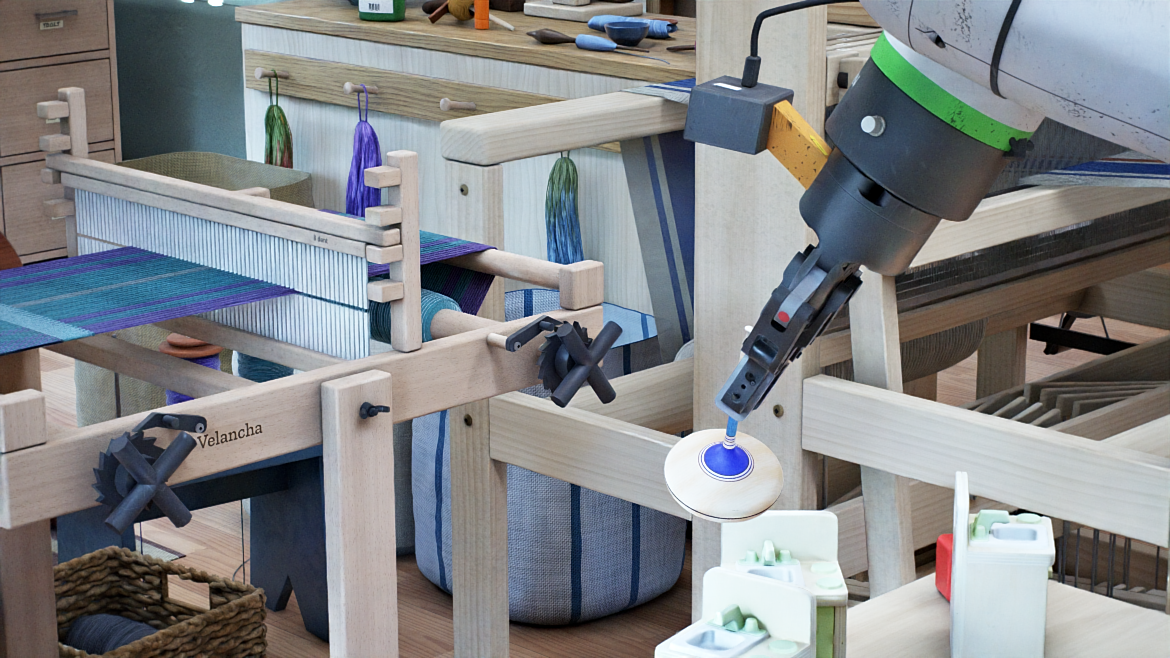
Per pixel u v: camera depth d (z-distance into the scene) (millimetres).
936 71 1329
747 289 2473
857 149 1359
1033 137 2586
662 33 3840
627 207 3686
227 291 2099
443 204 3991
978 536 1762
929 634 1843
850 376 3045
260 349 2143
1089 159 2664
